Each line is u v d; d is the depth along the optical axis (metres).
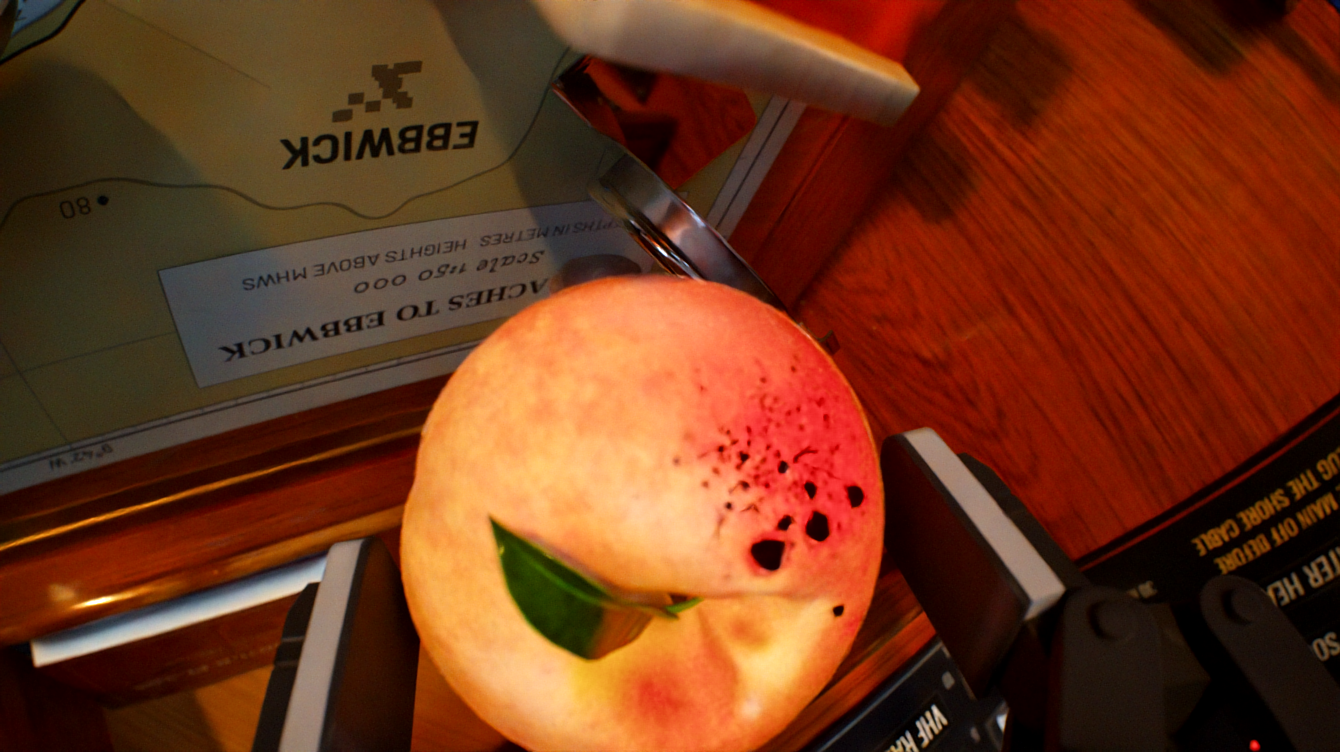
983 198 0.273
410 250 0.187
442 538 0.079
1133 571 0.242
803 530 0.074
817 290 0.372
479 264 0.210
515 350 0.080
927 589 0.088
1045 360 0.266
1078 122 0.226
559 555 0.070
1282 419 0.180
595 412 0.072
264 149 0.131
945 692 0.251
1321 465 0.165
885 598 0.254
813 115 0.233
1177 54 0.182
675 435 0.072
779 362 0.081
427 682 0.438
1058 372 0.262
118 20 0.087
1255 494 0.191
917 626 0.266
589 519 0.070
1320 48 0.133
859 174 0.290
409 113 0.147
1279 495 0.182
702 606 0.090
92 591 0.199
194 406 0.185
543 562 0.060
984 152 0.266
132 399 0.166
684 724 0.079
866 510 0.083
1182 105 0.187
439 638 0.079
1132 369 0.232
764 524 0.072
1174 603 0.062
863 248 0.337
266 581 0.290
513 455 0.072
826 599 0.082
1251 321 0.185
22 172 0.095
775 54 0.053
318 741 0.058
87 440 0.165
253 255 0.154
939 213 0.294
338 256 0.173
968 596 0.076
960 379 0.307
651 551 0.070
